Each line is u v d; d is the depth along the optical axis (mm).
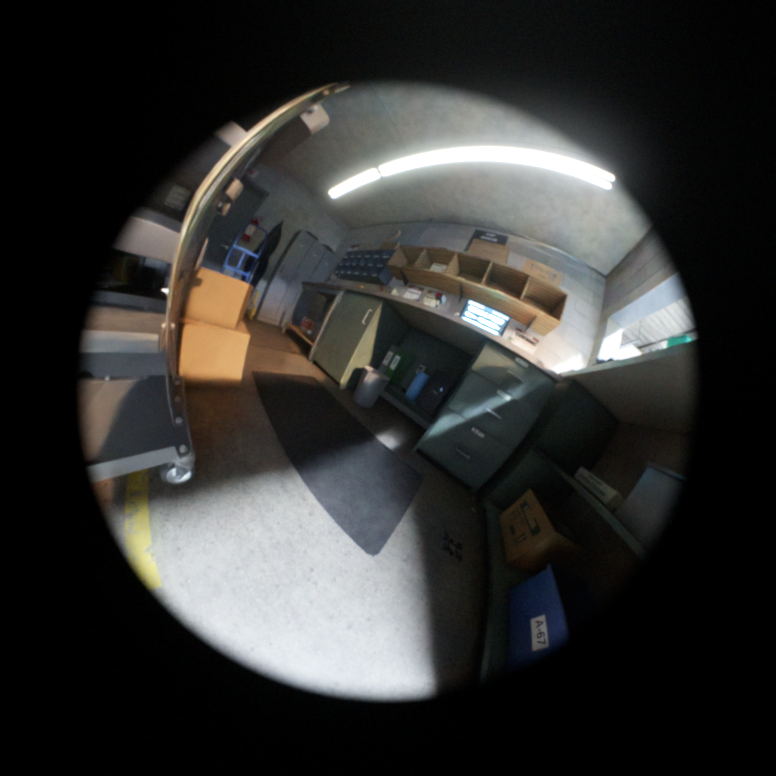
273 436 496
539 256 833
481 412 745
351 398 1257
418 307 914
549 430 524
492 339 704
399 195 1124
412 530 421
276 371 943
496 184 488
